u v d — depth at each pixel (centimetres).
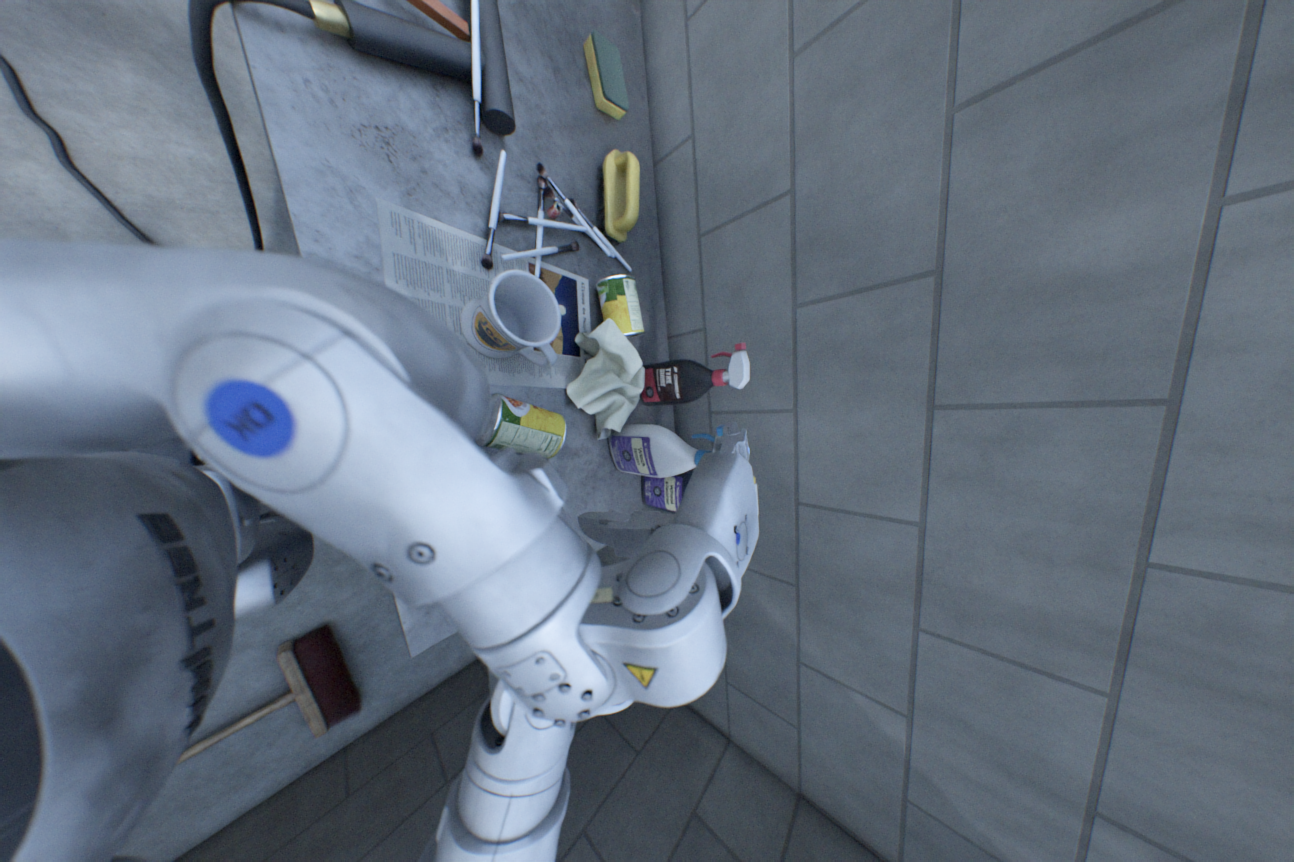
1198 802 36.6
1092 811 42.7
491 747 16.7
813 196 50.8
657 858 68.1
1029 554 42.0
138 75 67.6
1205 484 32.5
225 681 79.8
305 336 7.6
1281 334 28.5
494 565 9.6
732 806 75.3
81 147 63.4
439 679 116.8
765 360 61.4
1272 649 31.7
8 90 58.2
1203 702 35.1
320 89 30.6
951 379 43.9
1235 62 27.6
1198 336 31.2
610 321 53.7
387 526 8.6
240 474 8.2
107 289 7.5
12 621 11.5
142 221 68.7
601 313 58.7
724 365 67.7
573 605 11.6
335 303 8.1
